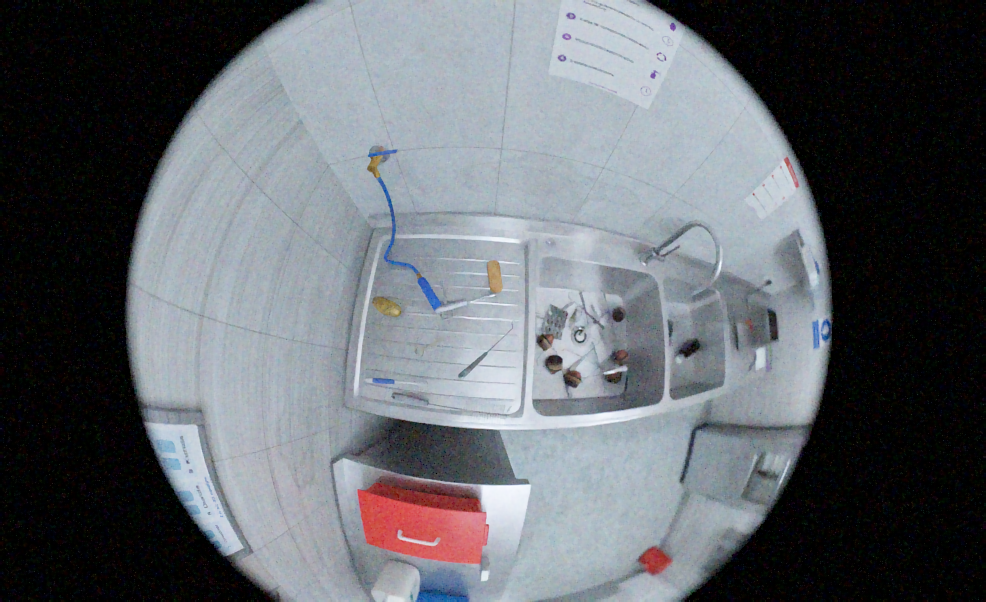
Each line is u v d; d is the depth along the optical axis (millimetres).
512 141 378
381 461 586
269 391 295
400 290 644
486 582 373
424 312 629
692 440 1203
